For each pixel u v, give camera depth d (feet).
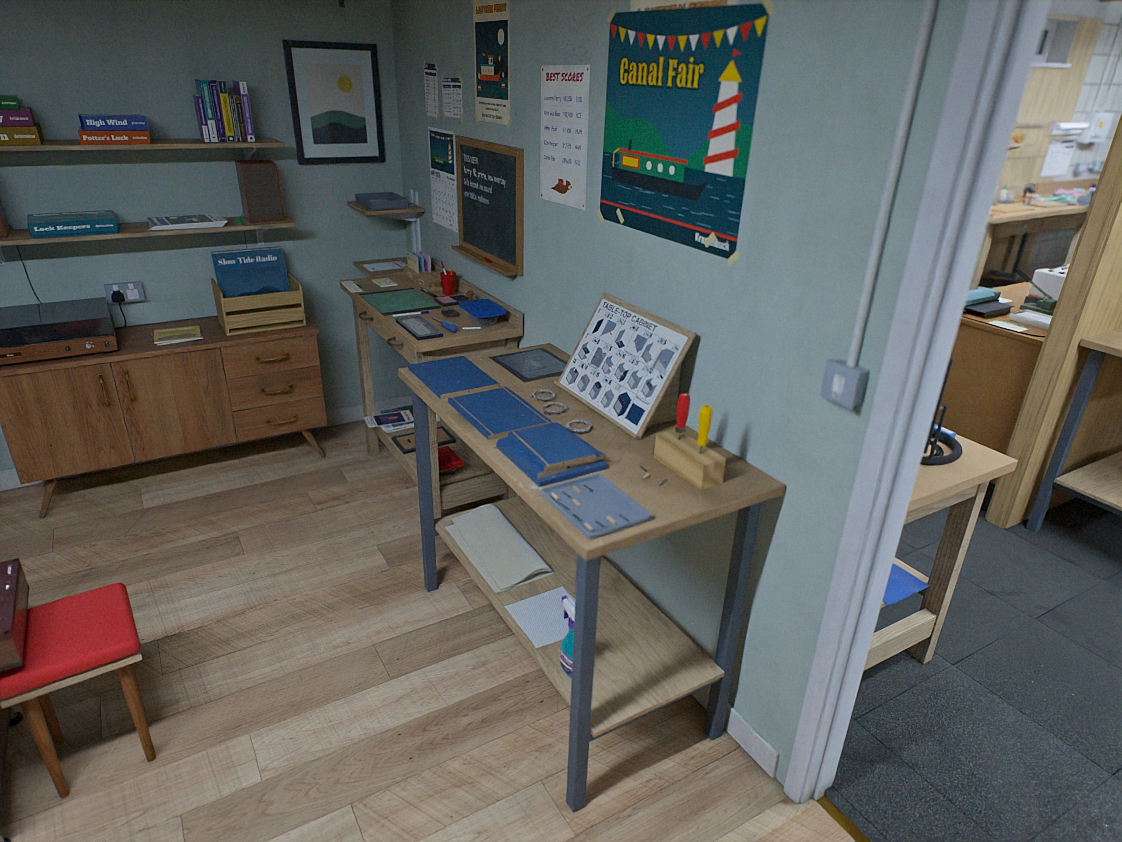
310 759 7.032
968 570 10.020
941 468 7.068
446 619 8.848
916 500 6.552
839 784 6.937
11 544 9.997
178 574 9.498
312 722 7.423
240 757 7.034
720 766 7.076
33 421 9.891
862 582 5.686
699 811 6.642
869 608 5.828
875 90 4.700
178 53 10.227
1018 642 8.765
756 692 6.974
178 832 6.348
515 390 7.677
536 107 8.262
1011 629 8.968
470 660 8.246
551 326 8.982
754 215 5.786
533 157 8.539
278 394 11.419
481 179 9.754
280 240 11.832
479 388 7.605
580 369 7.587
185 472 11.841
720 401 6.574
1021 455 10.515
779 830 6.500
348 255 12.470
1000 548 10.514
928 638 8.258
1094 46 20.669
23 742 7.143
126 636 6.353
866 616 5.855
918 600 9.412
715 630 7.336
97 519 10.583
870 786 6.929
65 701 7.600
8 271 10.224
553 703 7.719
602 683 6.721
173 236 11.055
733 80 5.693
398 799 6.671
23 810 6.509
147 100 10.256
